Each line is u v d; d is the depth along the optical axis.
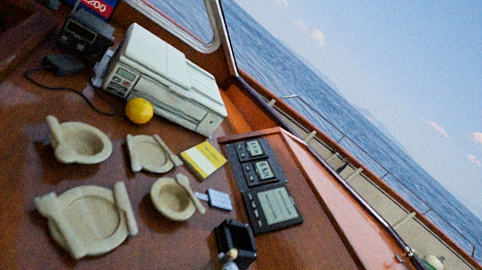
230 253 0.471
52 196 0.415
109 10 1.023
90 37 0.756
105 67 0.856
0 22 0.784
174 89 0.787
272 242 0.683
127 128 0.697
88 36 0.753
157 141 0.718
